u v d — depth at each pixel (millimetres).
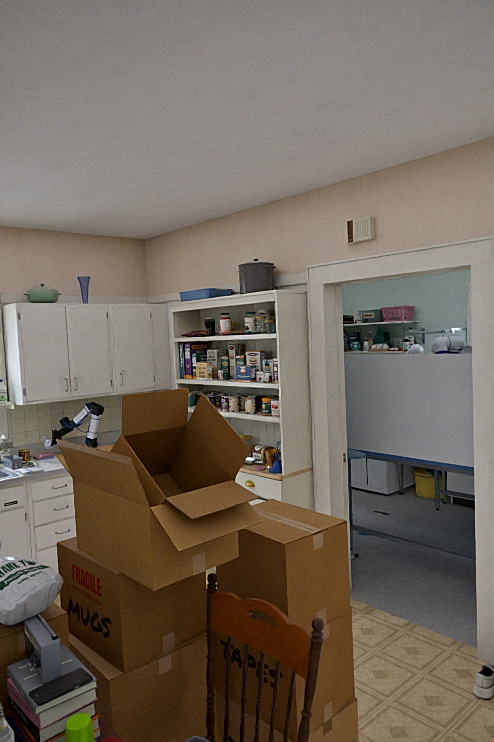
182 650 1921
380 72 2043
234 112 2348
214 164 3043
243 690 1798
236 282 4305
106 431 4980
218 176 3274
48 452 4517
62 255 4684
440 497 5903
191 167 3078
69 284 4730
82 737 1372
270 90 2152
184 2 1564
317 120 2478
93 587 1881
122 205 3870
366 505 5815
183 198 3752
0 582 1594
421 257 3112
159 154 2838
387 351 6457
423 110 2418
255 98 2218
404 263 3194
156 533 1630
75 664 1554
